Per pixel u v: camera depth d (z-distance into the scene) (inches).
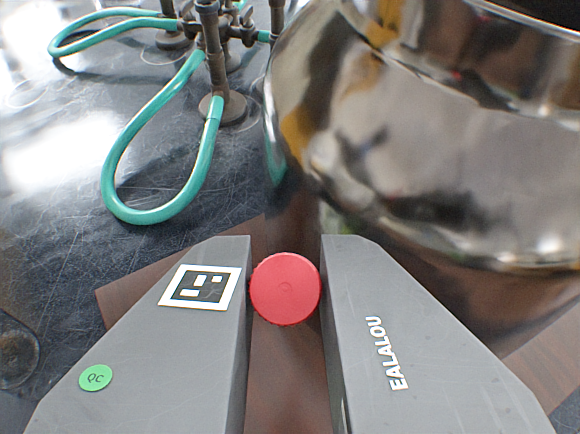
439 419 2.42
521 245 5.57
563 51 4.34
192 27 18.28
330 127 6.40
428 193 5.72
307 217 7.61
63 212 15.95
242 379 3.40
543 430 2.28
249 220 15.79
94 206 16.16
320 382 12.37
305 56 7.01
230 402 2.63
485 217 5.55
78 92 20.41
